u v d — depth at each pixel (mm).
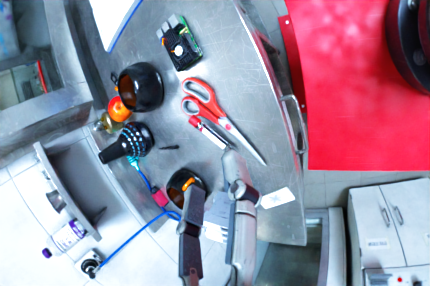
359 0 114
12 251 188
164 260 603
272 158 242
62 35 285
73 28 406
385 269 315
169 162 419
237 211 66
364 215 614
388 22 98
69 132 412
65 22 285
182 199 415
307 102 254
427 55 61
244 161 105
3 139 179
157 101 298
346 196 933
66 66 307
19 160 268
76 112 372
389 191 602
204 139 306
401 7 64
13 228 213
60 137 385
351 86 192
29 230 251
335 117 233
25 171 280
